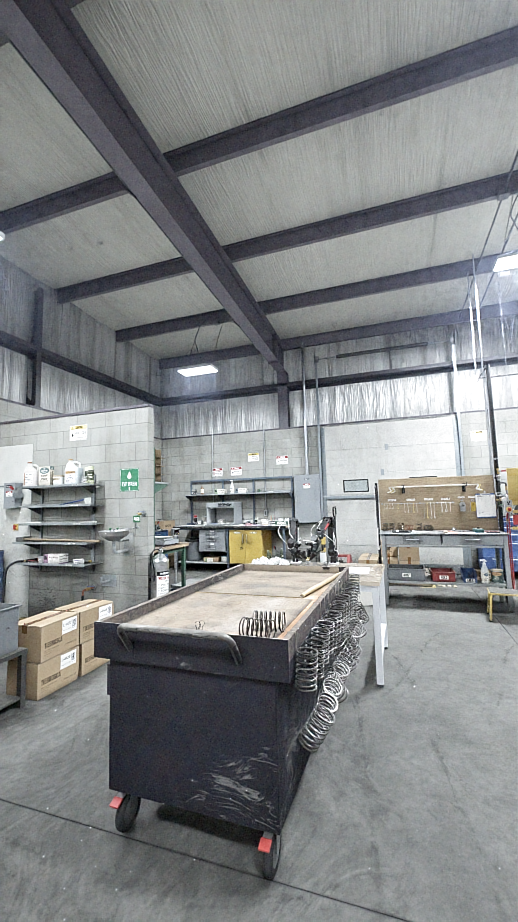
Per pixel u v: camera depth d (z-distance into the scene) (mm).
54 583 4564
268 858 1392
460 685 2848
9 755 2178
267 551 7622
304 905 1327
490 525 5190
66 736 2344
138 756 1609
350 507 7617
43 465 4771
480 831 1601
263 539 7610
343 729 2340
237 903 1339
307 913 1301
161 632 1478
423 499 5483
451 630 4030
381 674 2852
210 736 1510
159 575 4090
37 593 4634
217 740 1499
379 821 1664
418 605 5003
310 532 7950
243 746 1463
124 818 1629
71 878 1446
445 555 7007
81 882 1429
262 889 1385
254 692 1466
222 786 1478
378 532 5372
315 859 1496
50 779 1976
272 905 1330
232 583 2674
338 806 1752
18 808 1791
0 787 1929
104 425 4522
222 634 1403
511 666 3142
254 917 1293
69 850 1564
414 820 1665
